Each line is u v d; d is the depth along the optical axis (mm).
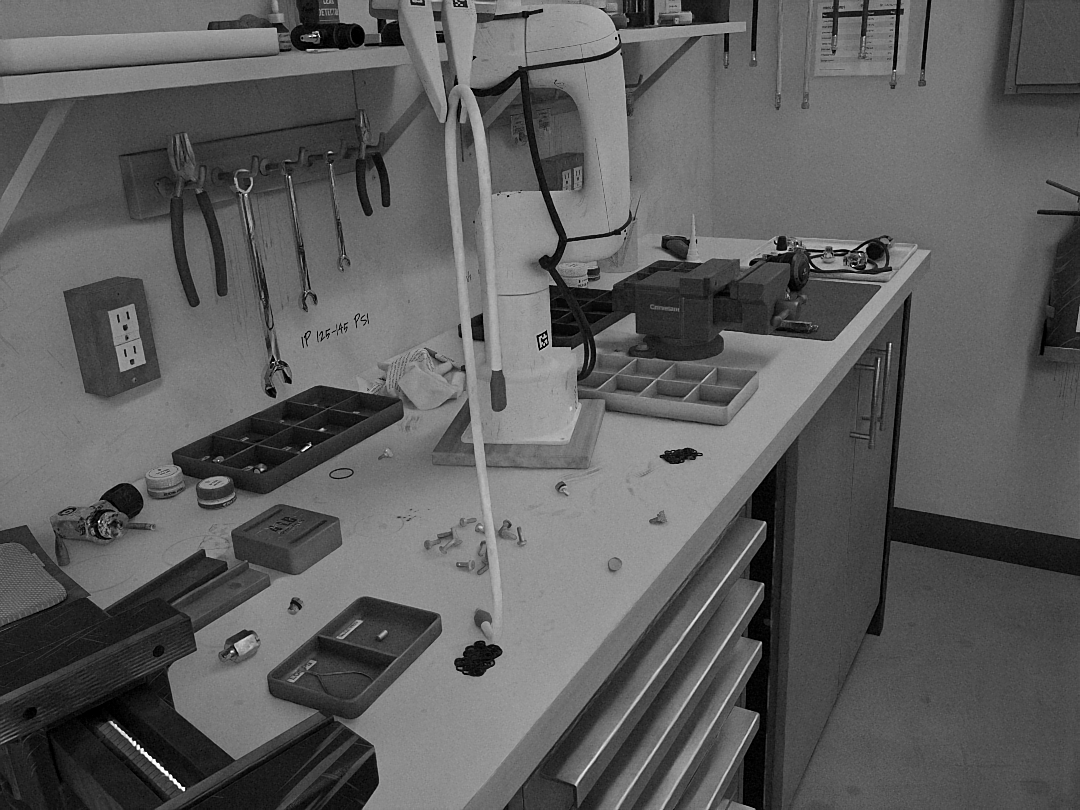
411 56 723
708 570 1118
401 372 1391
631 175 2266
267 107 1284
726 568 1120
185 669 822
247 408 1325
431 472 1163
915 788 1925
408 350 1610
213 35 917
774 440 1214
